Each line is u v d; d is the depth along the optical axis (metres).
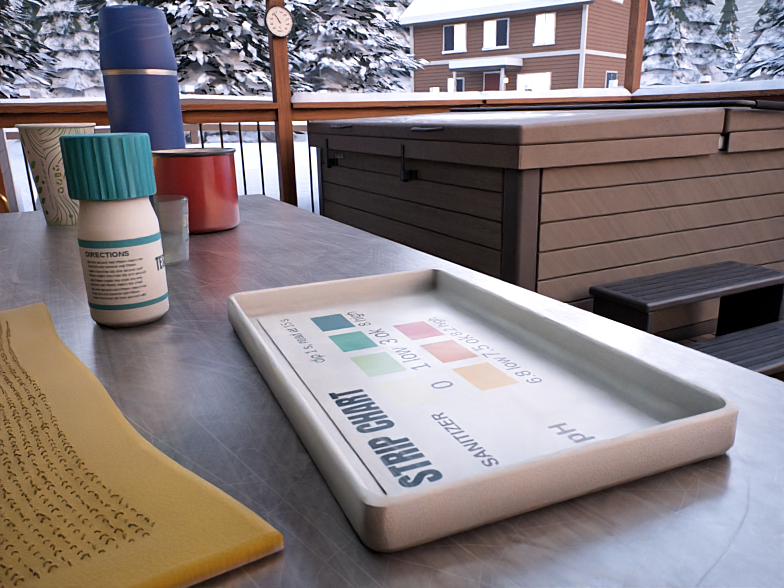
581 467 0.196
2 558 0.175
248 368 0.310
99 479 0.210
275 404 0.271
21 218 0.783
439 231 2.764
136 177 0.355
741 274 2.519
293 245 0.591
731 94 4.382
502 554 0.177
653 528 0.187
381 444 0.227
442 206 2.713
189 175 0.634
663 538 0.183
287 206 0.836
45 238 0.652
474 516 0.184
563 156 2.257
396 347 0.319
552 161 2.241
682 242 2.693
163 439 0.244
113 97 0.747
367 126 3.174
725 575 0.168
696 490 0.205
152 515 0.191
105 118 3.506
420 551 0.179
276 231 0.663
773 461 0.220
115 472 0.213
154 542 0.178
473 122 2.515
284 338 0.336
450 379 0.280
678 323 2.807
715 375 0.289
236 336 0.354
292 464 0.225
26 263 0.543
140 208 0.364
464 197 2.554
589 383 0.273
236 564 0.173
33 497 0.203
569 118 2.400
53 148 0.696
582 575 0.169
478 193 2.464
